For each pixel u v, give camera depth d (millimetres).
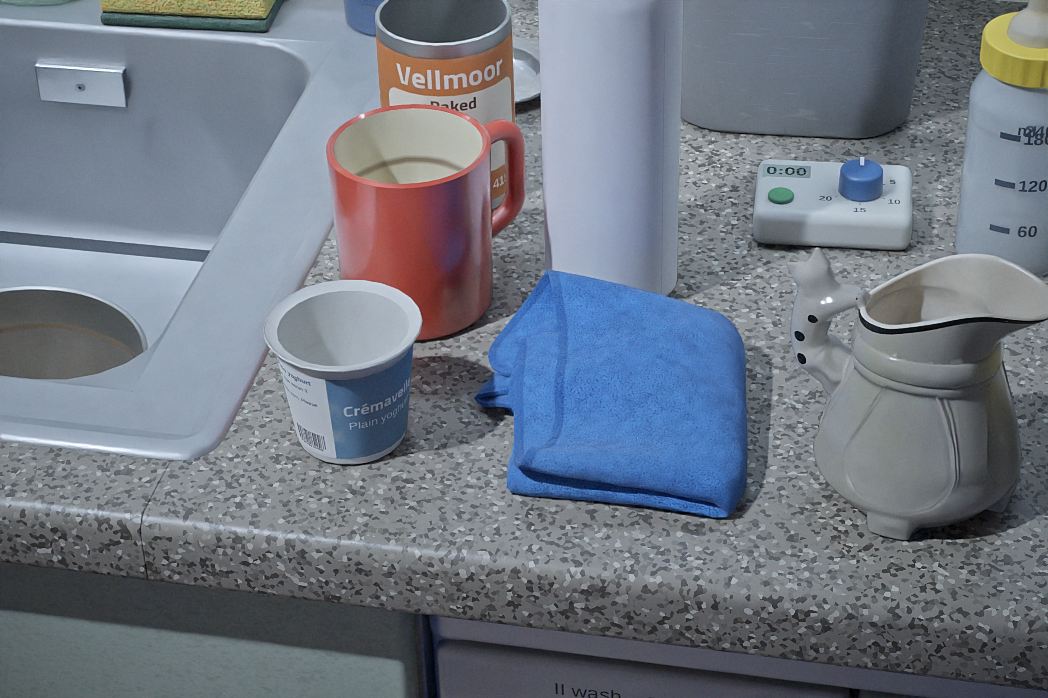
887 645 974
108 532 1033
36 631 1113
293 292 1168
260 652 1089
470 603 1011
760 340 1127
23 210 1506
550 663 1075
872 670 1035
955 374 955
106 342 1329
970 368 957
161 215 1487
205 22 1407
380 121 1139
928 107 1314
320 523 1019
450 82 1176
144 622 1093
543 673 1077
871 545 996
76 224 1501
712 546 999
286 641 1080
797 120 1280
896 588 973
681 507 1013
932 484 977
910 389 963
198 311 1155
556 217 1127
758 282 1169
